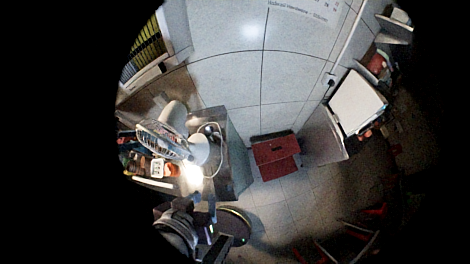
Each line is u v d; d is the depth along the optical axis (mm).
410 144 792
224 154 338
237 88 365
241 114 525
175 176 190
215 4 66
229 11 103
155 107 180
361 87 340
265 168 856
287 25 190
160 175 137
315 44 267
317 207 817
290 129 951
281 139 801
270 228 590
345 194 922
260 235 499
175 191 148
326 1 100
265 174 821
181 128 186
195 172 250
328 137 602
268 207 778
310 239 478
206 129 310
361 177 1095
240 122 591
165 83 156
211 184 246
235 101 424
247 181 563
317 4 116
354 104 409
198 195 128
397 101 1276
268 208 770
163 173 149
